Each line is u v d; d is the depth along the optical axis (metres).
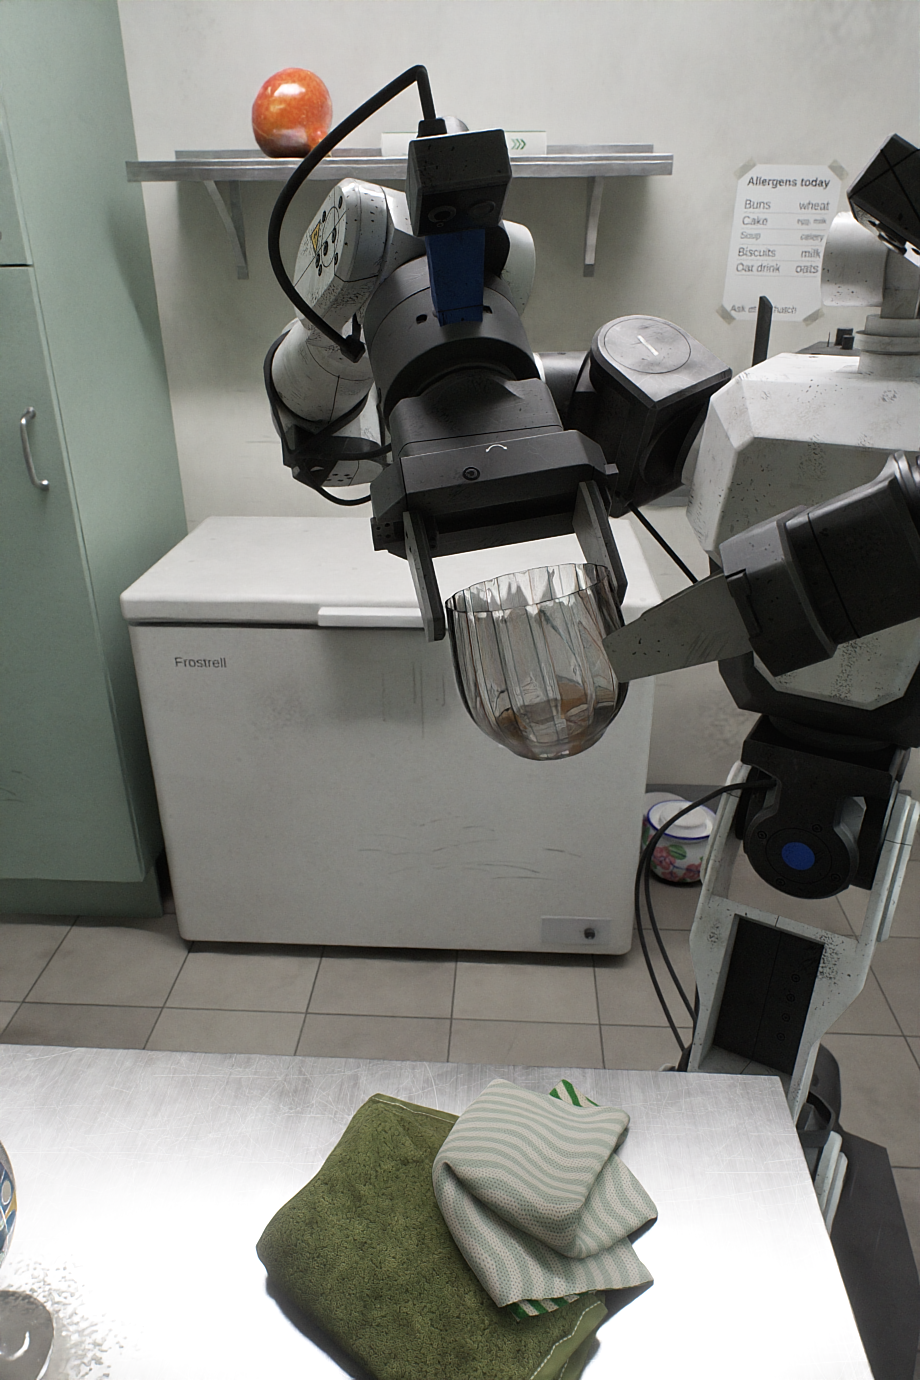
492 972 2.041
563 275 2.045
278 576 1.818
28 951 2.113
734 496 0.748
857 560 0.337
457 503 0.461
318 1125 0.625
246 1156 0.604
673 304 2.056
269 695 1.806
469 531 0.482
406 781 1.871
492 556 1.923
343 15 1.867
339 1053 1.840
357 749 1.846
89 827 2.036
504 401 0.478
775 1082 0.654
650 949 2.103
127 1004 1.963
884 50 1.839
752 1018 0.932
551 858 1.929
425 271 0.498
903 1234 1.317
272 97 1.707
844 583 0.341
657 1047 1.847
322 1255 0.512
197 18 1.883
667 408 0.790
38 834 2.052
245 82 1.925
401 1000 1.967
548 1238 0.505
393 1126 0.570
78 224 1.728
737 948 0.933
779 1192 0.579
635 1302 0.519
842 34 1.832
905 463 0.346
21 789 2.004
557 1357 0.476
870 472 0.690
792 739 0.864
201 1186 0.585
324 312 0.567
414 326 0.485
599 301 2.063
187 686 1.809
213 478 2.283
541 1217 0.507
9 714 1.926
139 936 2.156
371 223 0.519
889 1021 1.904
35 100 1.566
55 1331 0.508
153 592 1.740
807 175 1.935
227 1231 0.558
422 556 0.446
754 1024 0.932
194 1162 0.601
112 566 1.902
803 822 0.871
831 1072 1.370
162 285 2.102
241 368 2.168
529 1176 0.533
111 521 1.894
